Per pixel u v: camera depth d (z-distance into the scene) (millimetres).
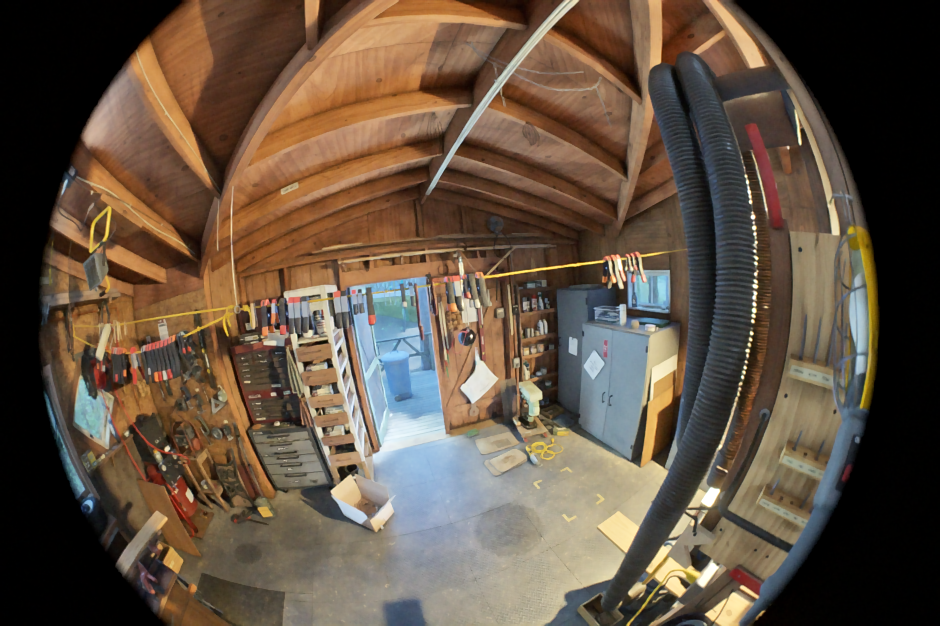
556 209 2558
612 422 2279
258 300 2295
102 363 403
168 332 1346
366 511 1864
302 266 2419
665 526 234
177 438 1256
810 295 101
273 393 1937
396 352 4340
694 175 236
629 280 2611
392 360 4069
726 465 374
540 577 1107
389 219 2645
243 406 1876
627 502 1546
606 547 1192
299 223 1828
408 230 2726
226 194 801
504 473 2308
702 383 248
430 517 1817
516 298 3130
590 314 2725
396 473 2433
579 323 2874
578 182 1944
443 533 1633
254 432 1775
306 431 1944
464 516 1807
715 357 223
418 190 2572
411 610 919
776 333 172
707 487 1207
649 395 1936
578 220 2669
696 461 222
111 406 604
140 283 1135
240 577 770
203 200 901
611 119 1029
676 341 2004
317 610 771
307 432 1948
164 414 1337
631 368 2023
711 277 263
